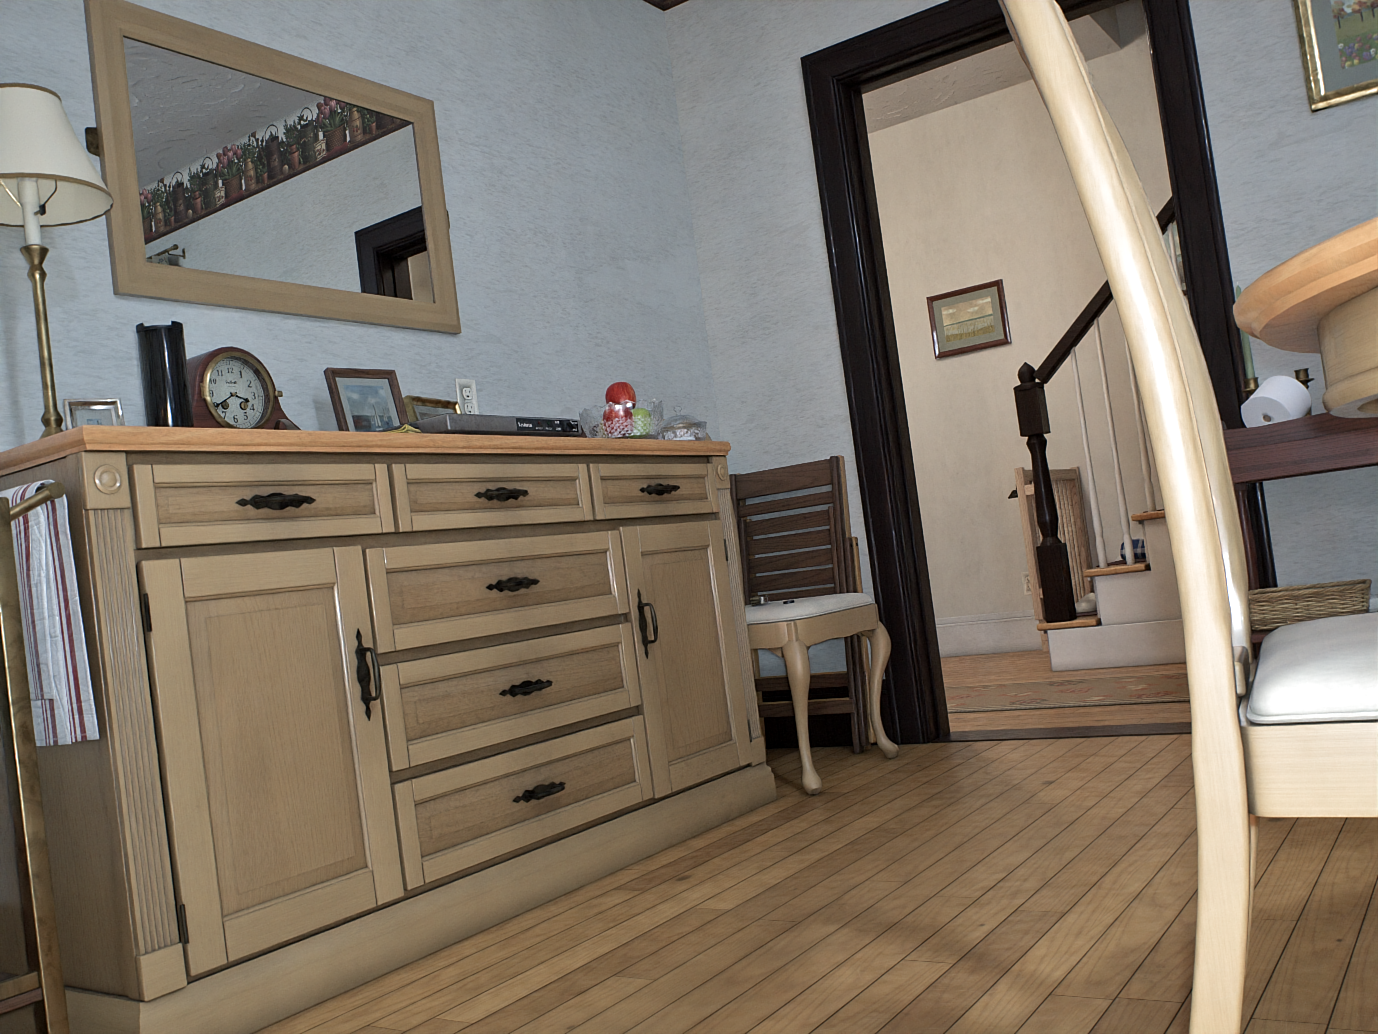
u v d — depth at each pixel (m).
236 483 1.953
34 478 1.837
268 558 1.980
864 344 3.754
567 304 3.501
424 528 2.269
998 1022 1.518
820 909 2.110
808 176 3.858
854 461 3.811
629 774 2.677
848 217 3.766
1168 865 2.092
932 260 6.281
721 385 4.070
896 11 3.669
